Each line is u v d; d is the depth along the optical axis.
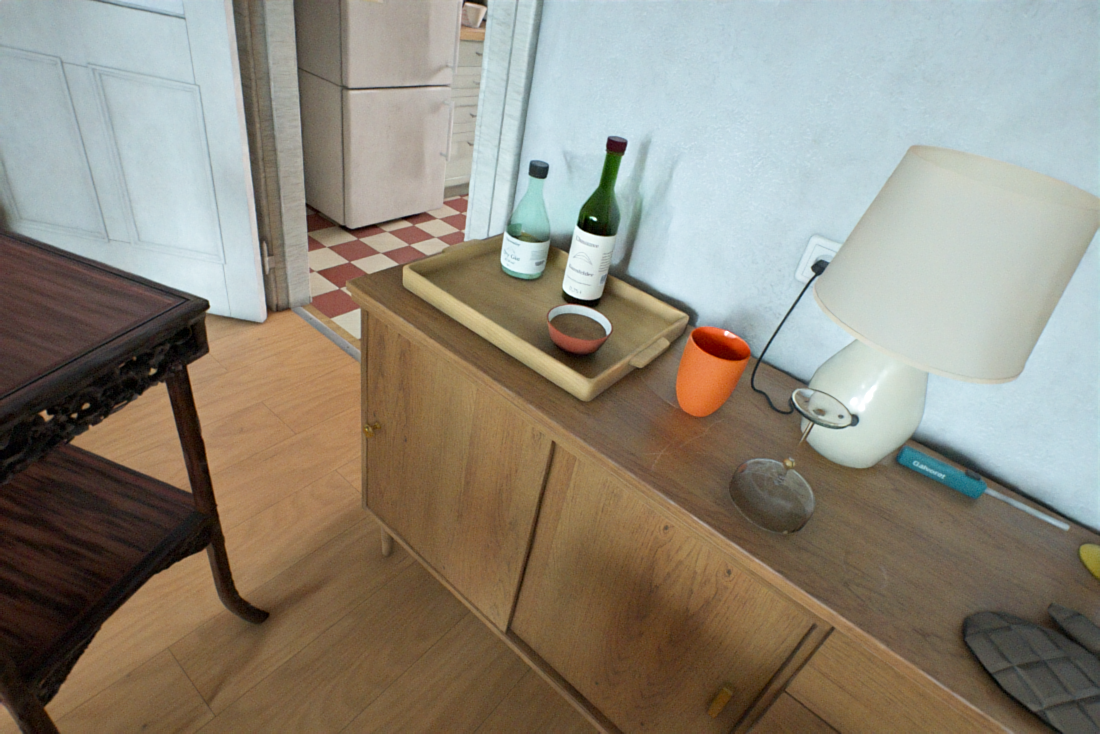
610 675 1.023
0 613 0.851
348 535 1.499
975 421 0.892
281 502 1.544
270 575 1.375
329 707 1.172
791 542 0.712
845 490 0.807
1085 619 0.669
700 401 0.847
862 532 0.747
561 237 1.264
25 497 1.007
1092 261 0.745
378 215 2.920
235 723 1.121
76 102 1.751
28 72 1.715
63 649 0.823
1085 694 0.586
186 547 1.024
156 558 0.955
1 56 1.699
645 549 0.855
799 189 0.931
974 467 0.915
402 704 1.200
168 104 1.739
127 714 1.102
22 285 0.795
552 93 1.152
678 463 0.792
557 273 1.180
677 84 0.993
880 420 0.778
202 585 1.327
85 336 0.734
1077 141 0.715
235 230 1.952
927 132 0.803
